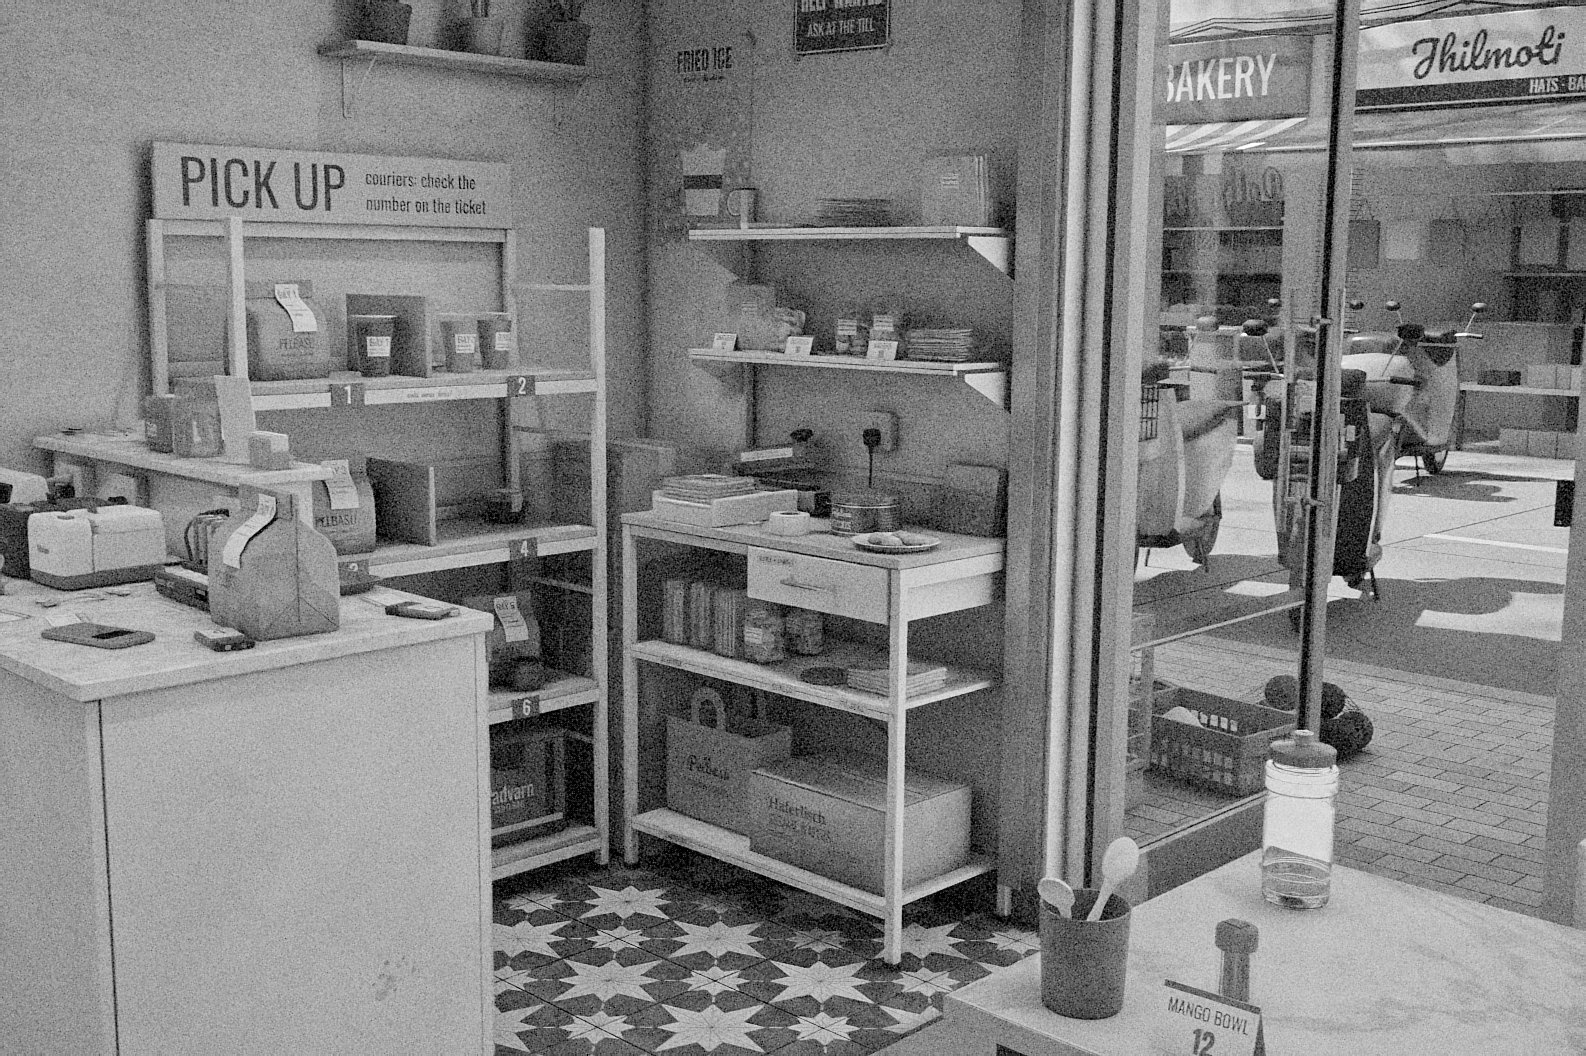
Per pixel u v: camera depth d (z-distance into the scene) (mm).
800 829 3643
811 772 3727
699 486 3728
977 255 3624
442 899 2519
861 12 3782
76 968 2201
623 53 4251
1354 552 6858
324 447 3771
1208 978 1627
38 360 3304
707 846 3811
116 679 2111
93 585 2683
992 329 3615
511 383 3658
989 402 3640
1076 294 3503
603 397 3850
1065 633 3610
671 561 4064
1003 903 3703
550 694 3839
